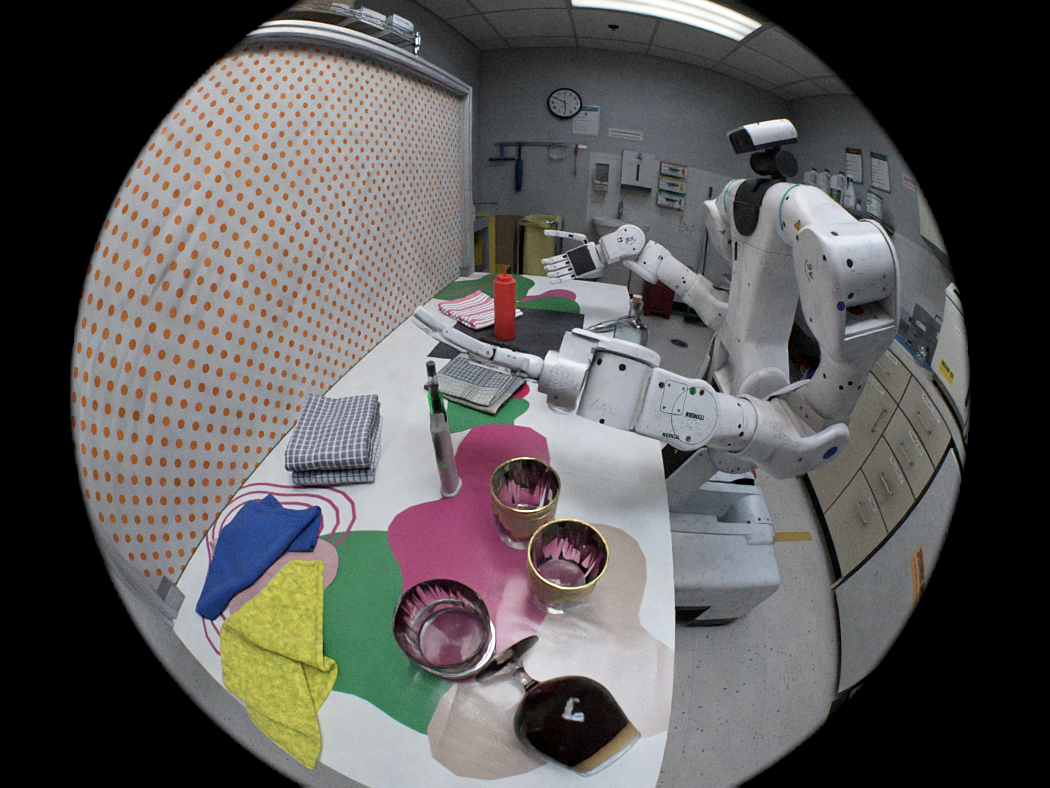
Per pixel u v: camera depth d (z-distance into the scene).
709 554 0.703
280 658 0.221
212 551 0.324
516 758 0.186
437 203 1.021
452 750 0.190
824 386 0.339
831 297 0.242
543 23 1.363
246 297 0.414
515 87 2.163
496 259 2.777
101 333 0.138
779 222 0.325
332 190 0.545
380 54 0.446
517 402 0.658
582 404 0.375
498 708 0.237
